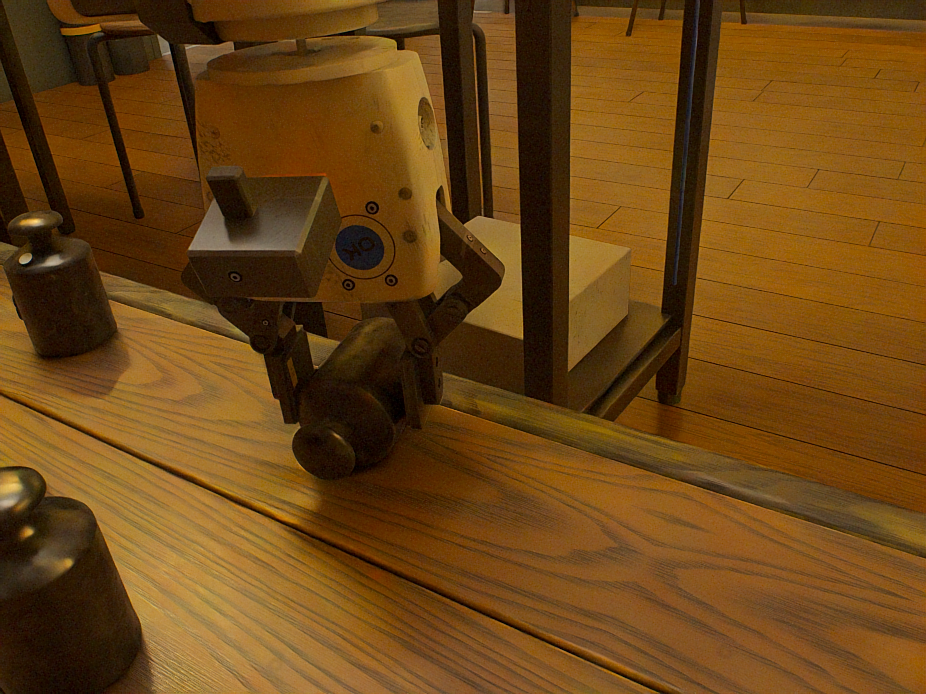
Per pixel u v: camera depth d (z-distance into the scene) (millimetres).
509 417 428
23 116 1745
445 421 427
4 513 258
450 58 1119
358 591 332
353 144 310
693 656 295
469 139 1178
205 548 358
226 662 305
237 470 403
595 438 407
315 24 287
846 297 1417
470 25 1109
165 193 2093
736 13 3734
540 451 401
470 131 1175
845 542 338
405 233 329
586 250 1060
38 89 3213
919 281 1451
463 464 396
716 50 931
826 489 365
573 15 3923
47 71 3227
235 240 275
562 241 737
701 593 320
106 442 434
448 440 413
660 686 287
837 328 1331
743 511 357
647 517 358
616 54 3145
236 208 278
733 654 295
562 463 392
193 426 437
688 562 334
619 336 1065
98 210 2017
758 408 1160
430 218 329
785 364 1251
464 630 312
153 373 486
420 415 381
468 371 956
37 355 513
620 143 2212
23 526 272
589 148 2191
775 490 367
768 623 305
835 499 360
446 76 1137
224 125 316
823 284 1462
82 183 2209
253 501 383
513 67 3058
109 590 291
